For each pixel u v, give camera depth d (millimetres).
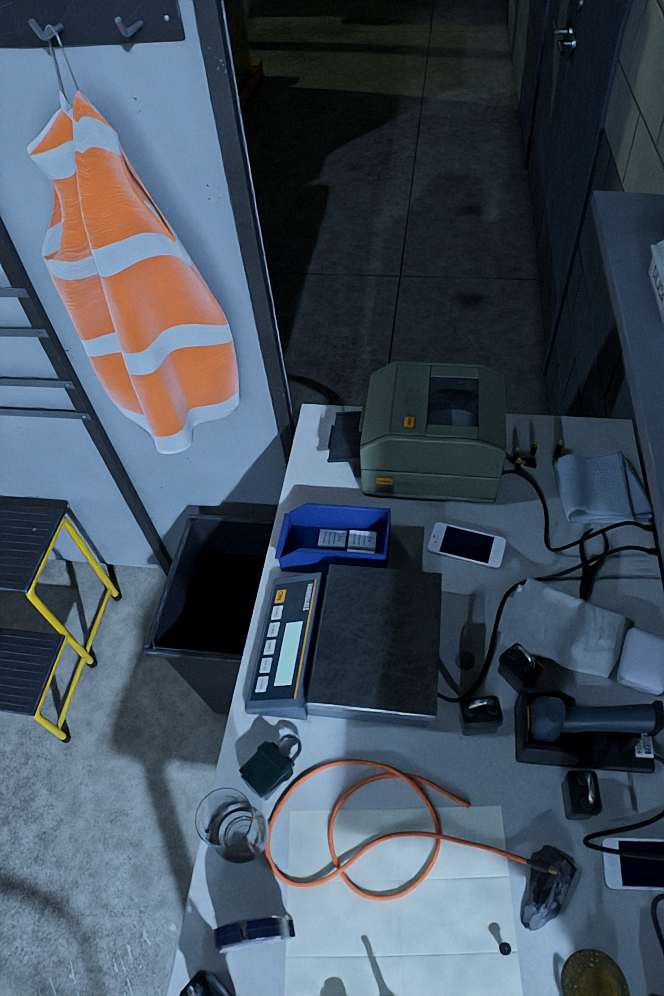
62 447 1705
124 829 1758
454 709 1020
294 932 842
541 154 3269
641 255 850
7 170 1090
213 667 1588
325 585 1100
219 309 1210
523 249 3314
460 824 919
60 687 2019
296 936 843
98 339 1296
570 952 813
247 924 773
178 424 1346
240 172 1028
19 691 1756
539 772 956
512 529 1217
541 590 1115
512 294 3093
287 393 1438
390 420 1159
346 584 1060
